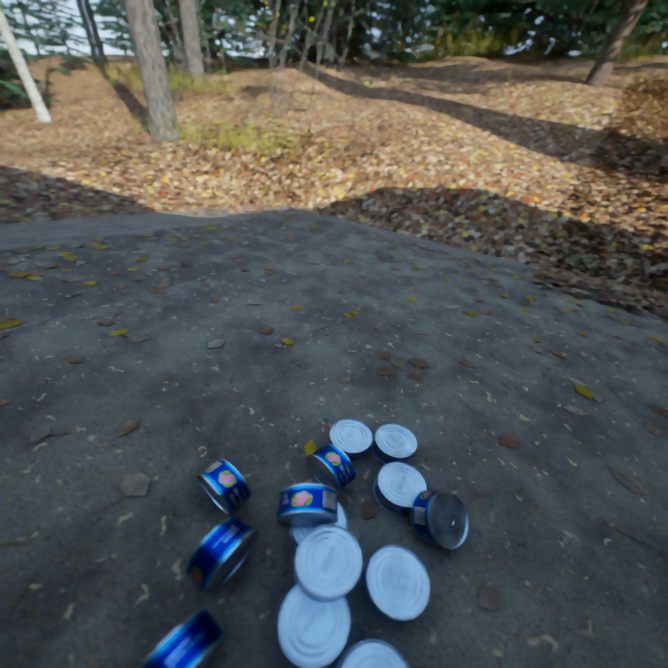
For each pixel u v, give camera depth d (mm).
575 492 571
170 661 280
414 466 576
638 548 496
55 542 407
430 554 451
